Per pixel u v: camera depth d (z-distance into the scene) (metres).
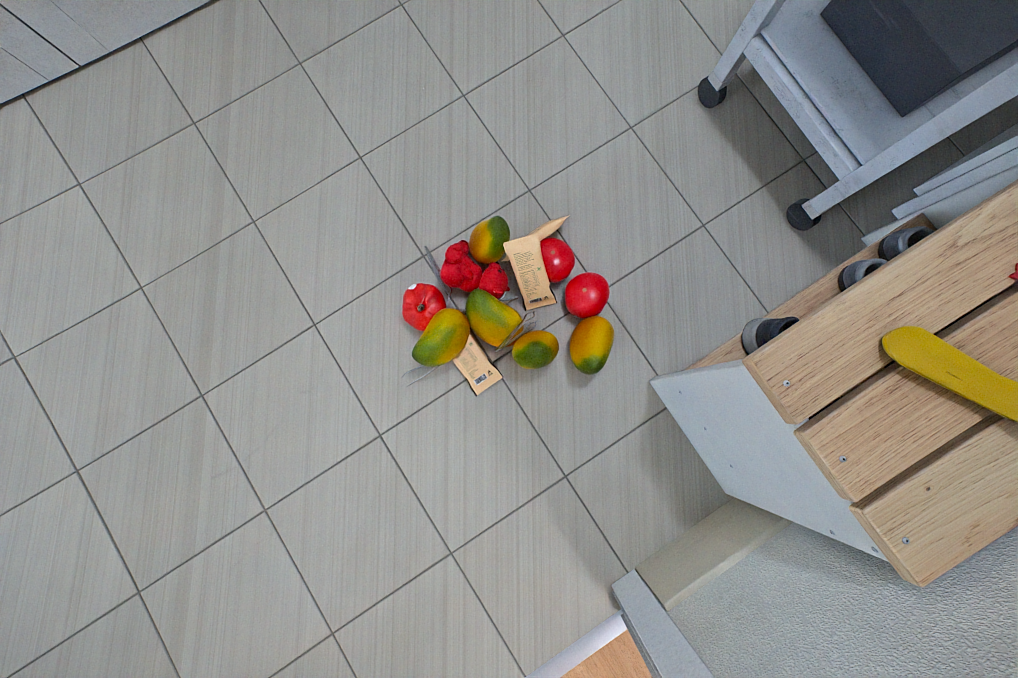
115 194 1.053
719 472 0.911
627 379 0.991
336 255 1.031
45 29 0.999
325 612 0.930
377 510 0.956
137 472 0.970
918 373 0.525
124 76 1.092
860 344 0.545
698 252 1.027
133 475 0.969
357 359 0.999
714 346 0.999
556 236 1.034
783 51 0.850
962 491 0.522
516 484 0.962
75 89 1.088
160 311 1.016
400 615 0.928
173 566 0.944
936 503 0.520
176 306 1.018
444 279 0.946
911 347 0.538
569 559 0.941
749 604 0.665
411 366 0.997
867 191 1.045
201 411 0.986
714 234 1.033
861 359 0.543
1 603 0.938
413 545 0.946
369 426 0.980
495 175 1.055
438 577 0.937
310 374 0.995
